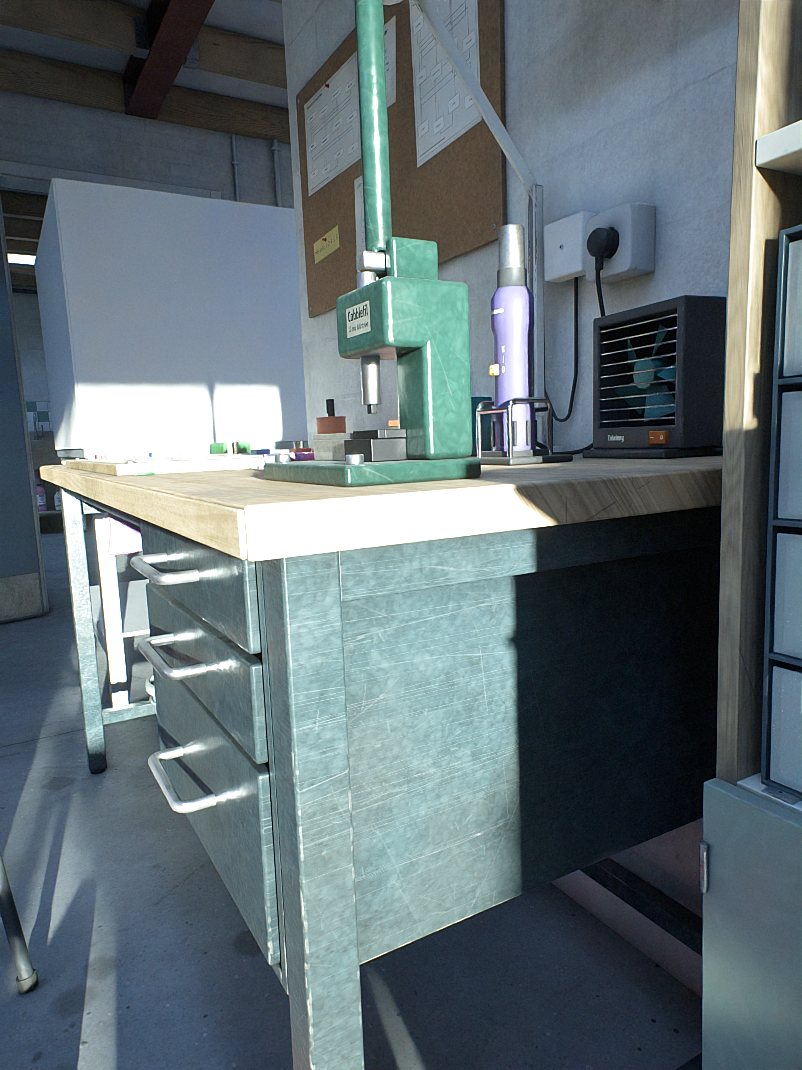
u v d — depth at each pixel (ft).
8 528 11.199
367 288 1.787
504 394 2.672
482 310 4.279
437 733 1.864
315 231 6.063
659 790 2.316
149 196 6.829
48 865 4.674
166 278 6.972
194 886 4.378
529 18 3.712
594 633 2.105
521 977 3.552
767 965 1.778
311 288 6.253
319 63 5.769
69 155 11.487
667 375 2.699
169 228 6.940
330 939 1.615
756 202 1.675
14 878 4.554
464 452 1.873
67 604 12.517
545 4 3.608
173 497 1.753
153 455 4.728
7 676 8.632
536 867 2.084
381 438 1.869
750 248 1.686
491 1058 3.109
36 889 4.429
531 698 2.011
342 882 1.615
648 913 3.334
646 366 2.765
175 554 2.210
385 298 1.723
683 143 3.013
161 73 10.570
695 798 2.409
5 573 11.216
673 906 3.271
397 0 3.232
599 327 2.927
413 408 1.857
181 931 3.984
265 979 3.606
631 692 2.207
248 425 7.497
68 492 5.262
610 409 2.913
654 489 1.837
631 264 3.122
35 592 11.534
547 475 1.886
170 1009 3.448
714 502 1.955
